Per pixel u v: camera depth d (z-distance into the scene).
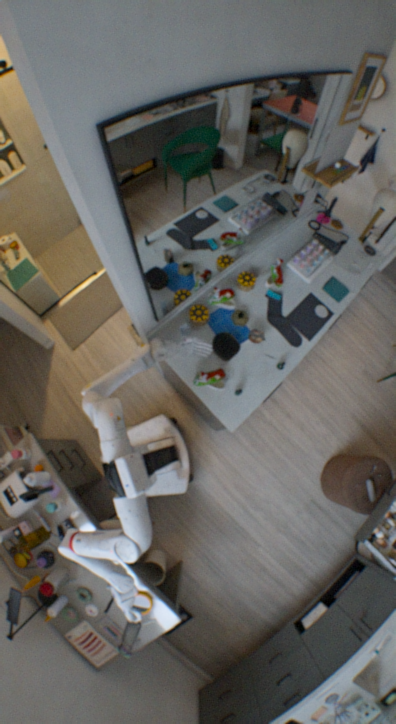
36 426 2.006
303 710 0.591
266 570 1.610
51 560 1.012
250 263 1.510
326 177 1.208
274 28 0.373
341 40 0.484
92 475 1.644
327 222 1.631
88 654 0.840
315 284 1.462
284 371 1.281
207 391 1.251
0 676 0.461
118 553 0.658
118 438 0.775
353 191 2.116
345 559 1.598
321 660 0.824
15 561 0.976
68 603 0.957
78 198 0.529
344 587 1.296
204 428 2.012
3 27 0.177
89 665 0.809
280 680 0.827
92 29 0.228
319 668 0.782
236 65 0.431
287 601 1.503
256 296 1.430
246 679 0.974
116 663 0.930
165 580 1.473
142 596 0.975
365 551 1.488
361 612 0.951
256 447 1.955
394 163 1.593
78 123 0.357
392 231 2.061
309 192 1.370
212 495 1.833
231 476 1.882
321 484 1.806
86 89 0.312
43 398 2.092
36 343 2.272
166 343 1.166
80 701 0.577
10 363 2.204
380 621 0.809
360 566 1.355
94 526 1.130
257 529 1.732
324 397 2.080
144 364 1.141
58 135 0.351
